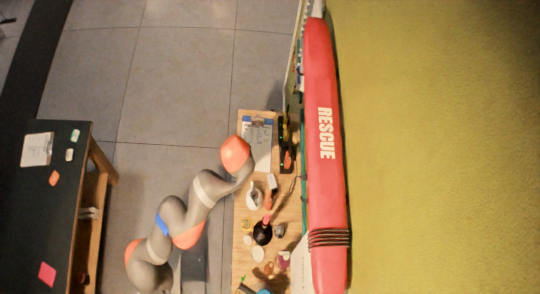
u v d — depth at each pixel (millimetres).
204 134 3113
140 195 2838
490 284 419
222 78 3344
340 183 1153
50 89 3071
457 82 538
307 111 1251
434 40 618
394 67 822
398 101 798
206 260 2730
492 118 438
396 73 810
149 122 3086
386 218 848
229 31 3562
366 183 1012
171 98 3200
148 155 2973
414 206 698
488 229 438
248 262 1891
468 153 504
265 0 3785
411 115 727
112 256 2621
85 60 3241
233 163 1309
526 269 343
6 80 3033
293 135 2200
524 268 347
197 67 3356
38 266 1767
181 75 3302
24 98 2988
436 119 615
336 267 1051
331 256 1060
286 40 3609
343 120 1283
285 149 2143
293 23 3710
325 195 1128
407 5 736
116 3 3554
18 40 3242
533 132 345
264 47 3539
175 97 3209
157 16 3536
